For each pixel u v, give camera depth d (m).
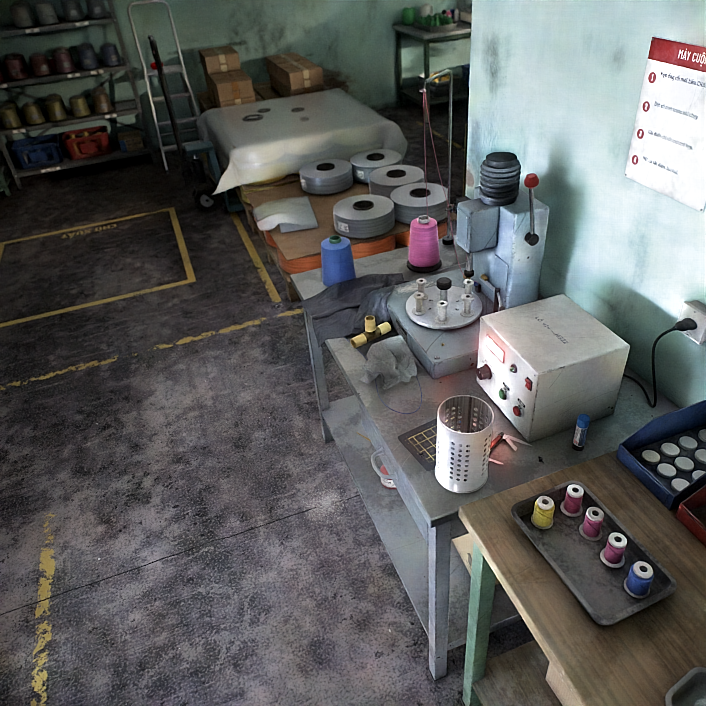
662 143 1.298
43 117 5.189
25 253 4.286
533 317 1.442
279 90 5.449
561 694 1.496
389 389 1.591
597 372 1.341
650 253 1.420
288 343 3.168
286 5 5.682
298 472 2.442
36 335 3.410
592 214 1.578
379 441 1.613
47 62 4.972
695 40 1.160
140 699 1.777
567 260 1.734
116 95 5.603
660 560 1.084
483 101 1.931
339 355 1.726
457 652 1.818
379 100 6.497
